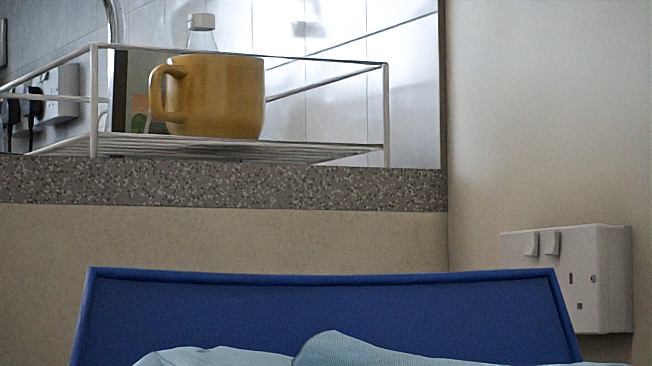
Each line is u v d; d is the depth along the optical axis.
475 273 1.142
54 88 2.632
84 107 2.601
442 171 1.592
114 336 1.033
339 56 1.793
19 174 1.412
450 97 1.593
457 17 1.584
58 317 1.418
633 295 1.324
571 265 1.343
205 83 1.551
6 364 1.396
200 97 1.551
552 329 1.143
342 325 1.113
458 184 1.575
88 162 1.439
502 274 1.144
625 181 1.337
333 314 1.113
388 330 1.122
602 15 1.371
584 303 1.326
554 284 1.145
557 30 1.430
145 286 1.053
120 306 1.040
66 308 1.422
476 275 1.141
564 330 1.142
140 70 1.644
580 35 1.399
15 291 1.403
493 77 1.523
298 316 1.103
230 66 1.555
